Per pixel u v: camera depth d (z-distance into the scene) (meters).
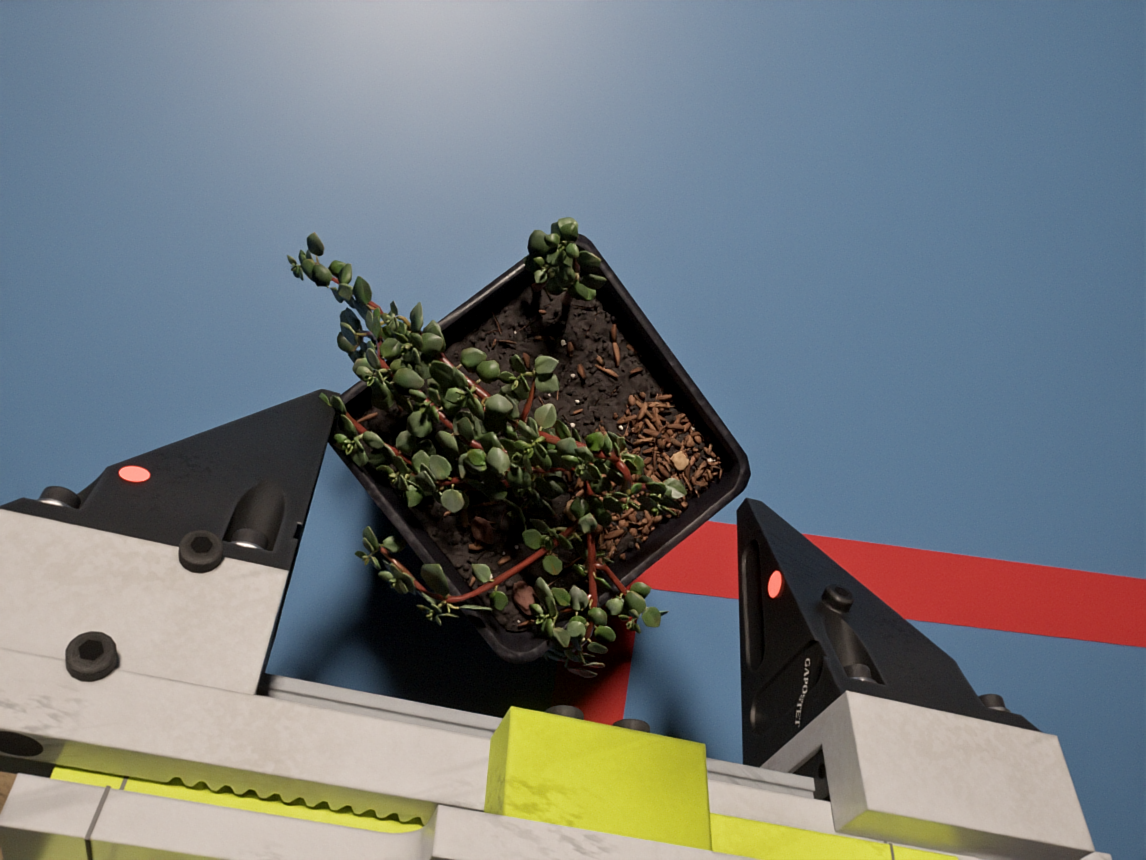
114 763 0.123
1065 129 0.329
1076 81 0.329
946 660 0.187
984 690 0.331
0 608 0.127
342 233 0.289
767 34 0.310
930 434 0.324
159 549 0.139
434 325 0.191
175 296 0.281
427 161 0.293
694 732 0.313
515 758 0.124
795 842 0.152
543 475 0.196
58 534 0.136
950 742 0.164
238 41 0.282
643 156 0.304
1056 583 0.334
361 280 0.206
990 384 0.327
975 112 0.323
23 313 0.274
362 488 0.292
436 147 0.293
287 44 0.285
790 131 0.312
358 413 0.209
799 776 0.168
